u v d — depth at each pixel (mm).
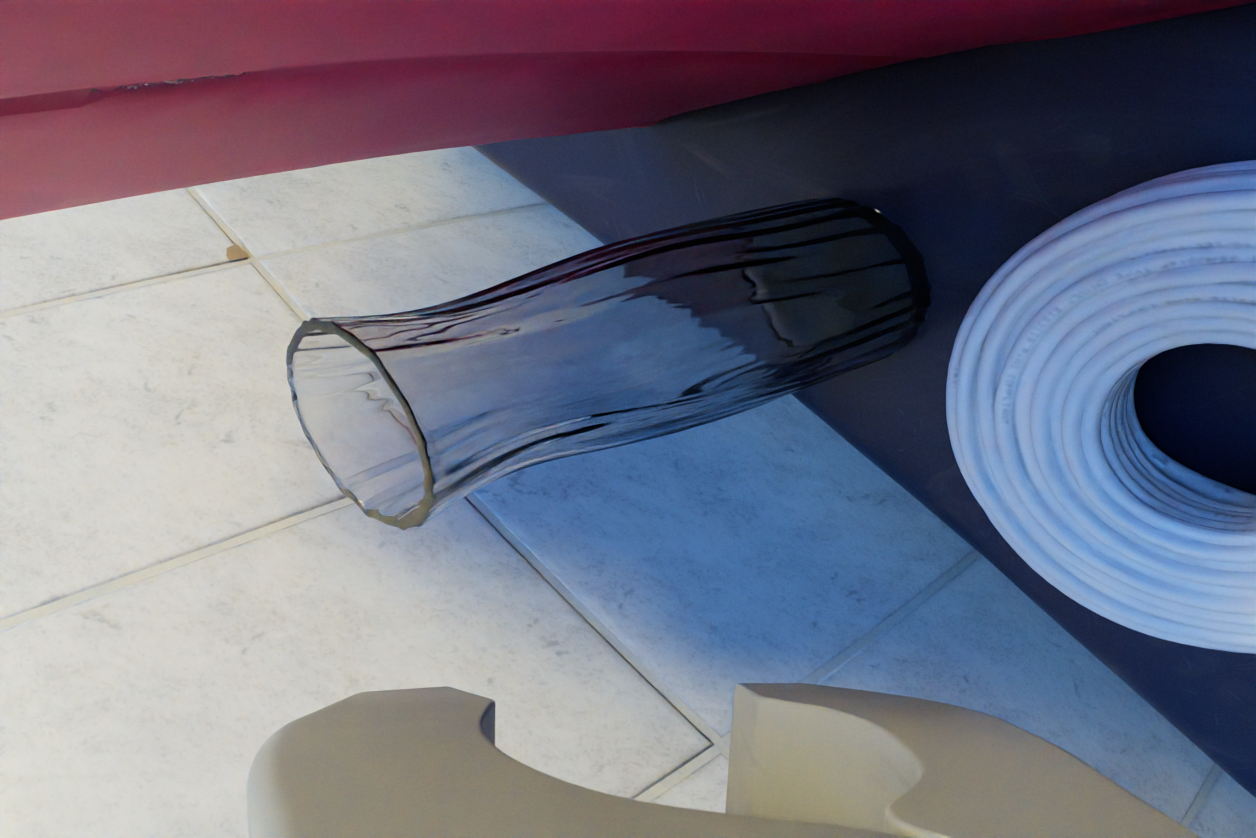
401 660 346
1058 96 244
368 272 516
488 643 364
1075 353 225
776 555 446
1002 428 248
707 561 431
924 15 166
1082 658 452
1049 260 217
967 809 67
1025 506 254
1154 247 197
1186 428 260
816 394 368
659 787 337
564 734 342
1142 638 299
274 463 398
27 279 433
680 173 369
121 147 158
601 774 333
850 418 361
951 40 218
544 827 65
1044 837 61
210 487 378
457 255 552
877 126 293
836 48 213
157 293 454
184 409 404
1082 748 406
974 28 203
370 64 148
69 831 259
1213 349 244
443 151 644
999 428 249
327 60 136
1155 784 401
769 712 117
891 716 98
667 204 383
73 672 299
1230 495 247
